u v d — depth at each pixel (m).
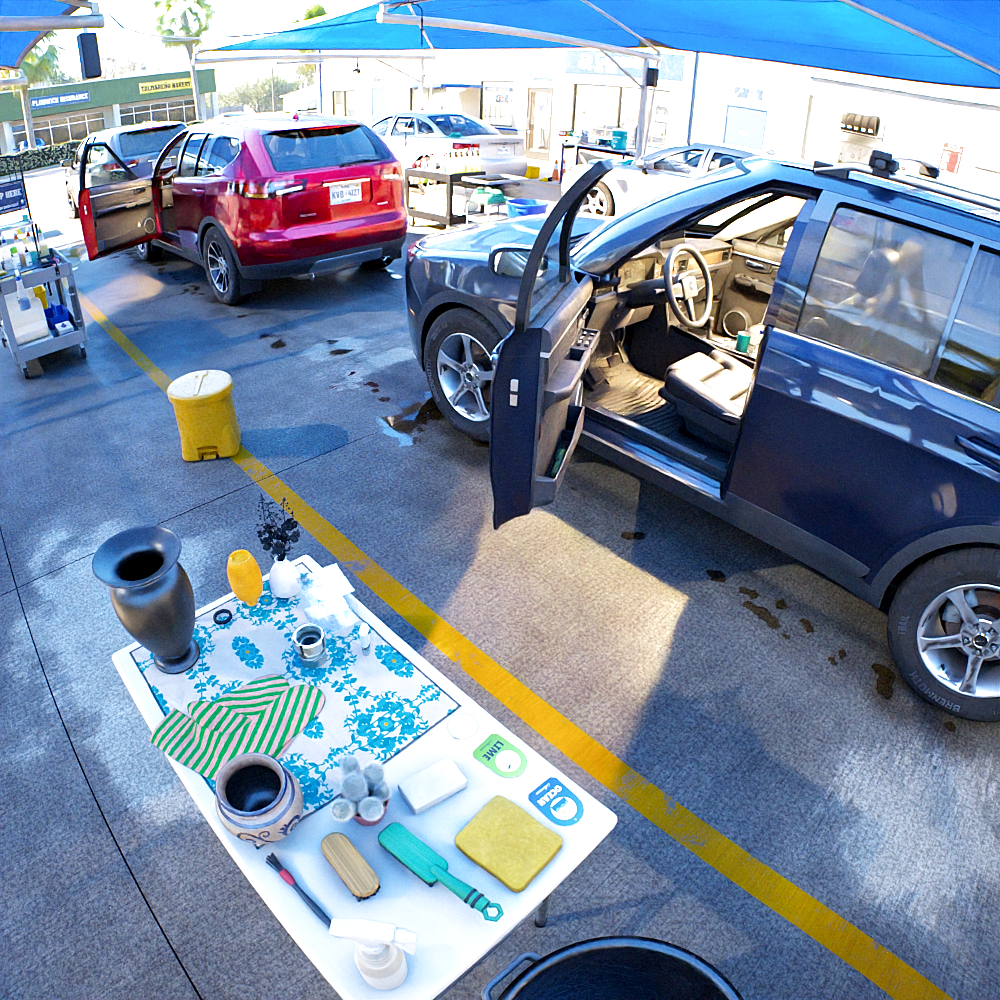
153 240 6.593
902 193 1.745
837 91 10.258
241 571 1.337
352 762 0.992
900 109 9.510
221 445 3.239
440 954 0.807
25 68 22.090
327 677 1.264
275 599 1.444
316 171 4.697
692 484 2.575
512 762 1.110
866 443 1.888
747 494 2.355
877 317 2.572
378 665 1.298
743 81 11.667
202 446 3.192
